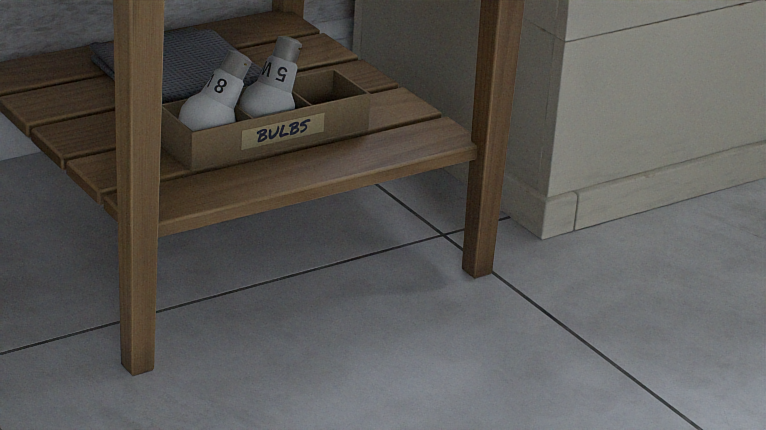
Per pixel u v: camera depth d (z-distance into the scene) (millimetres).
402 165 2064
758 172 2430
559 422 1941
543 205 2248
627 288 2182
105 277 2134
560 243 2264
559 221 2268
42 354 1992
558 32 2167
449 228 2280
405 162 2067
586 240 2275
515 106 2266
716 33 2291
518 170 2288
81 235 2213
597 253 2249
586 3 2154
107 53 2224
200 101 2028
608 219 2314
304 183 2010
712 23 2280
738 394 2005
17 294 2092
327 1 2549
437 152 2091
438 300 2134
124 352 1966
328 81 2158
